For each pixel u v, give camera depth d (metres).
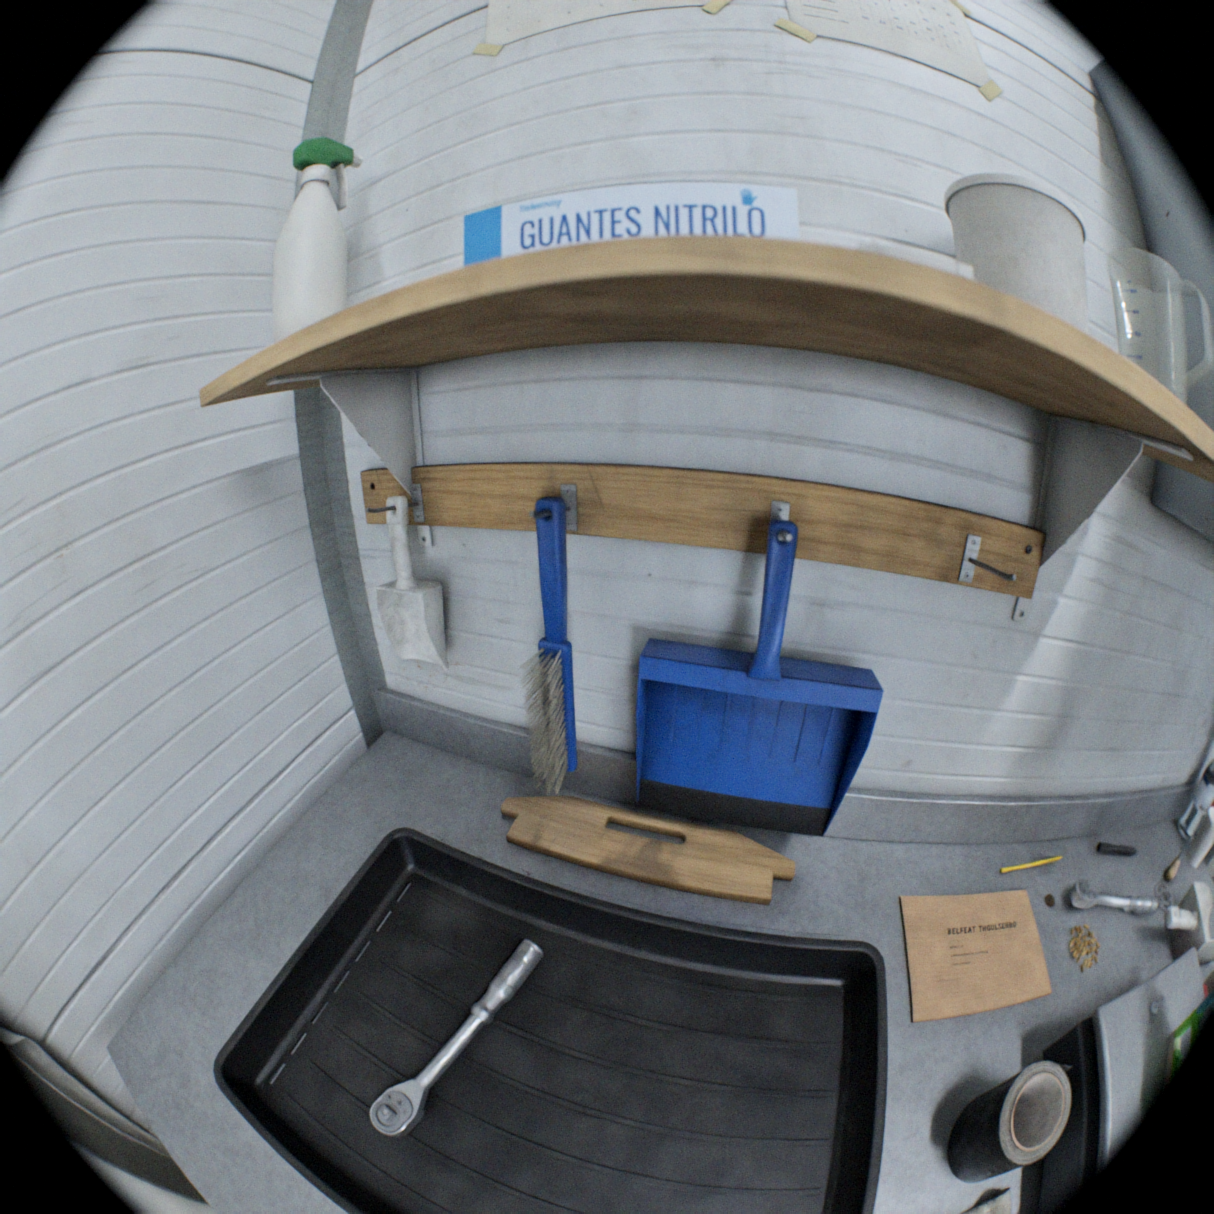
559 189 0.346
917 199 0.236
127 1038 0.137
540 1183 0.186
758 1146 0.203
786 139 0.258
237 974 0.301
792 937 0.357
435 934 0.414
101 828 0.235
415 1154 0.192
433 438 0.503
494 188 0.359
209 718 0.416
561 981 0.377
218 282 0.316
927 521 0.345
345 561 0.632
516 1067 0.290
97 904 0.198
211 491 0.394
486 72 0.288
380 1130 0.195
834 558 0.393
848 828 0.505
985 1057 0.189
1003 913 0.331
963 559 0.340
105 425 0.230
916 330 0.178
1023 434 0.284
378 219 0.404
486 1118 0.239
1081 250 0.103
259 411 0.440
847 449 0.367
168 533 0.342
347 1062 0.259
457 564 0.562
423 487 0.513
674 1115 0.245
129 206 0.143
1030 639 0.348
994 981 0.261
